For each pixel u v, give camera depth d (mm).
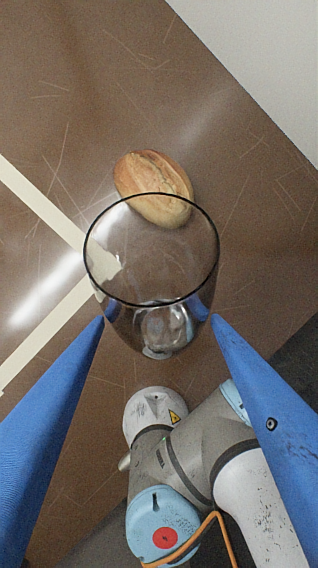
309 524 51
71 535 503
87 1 389
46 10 390
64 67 400
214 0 334
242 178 427
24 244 432
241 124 417
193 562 5172
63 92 404
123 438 480
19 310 445
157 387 464
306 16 273
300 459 59
